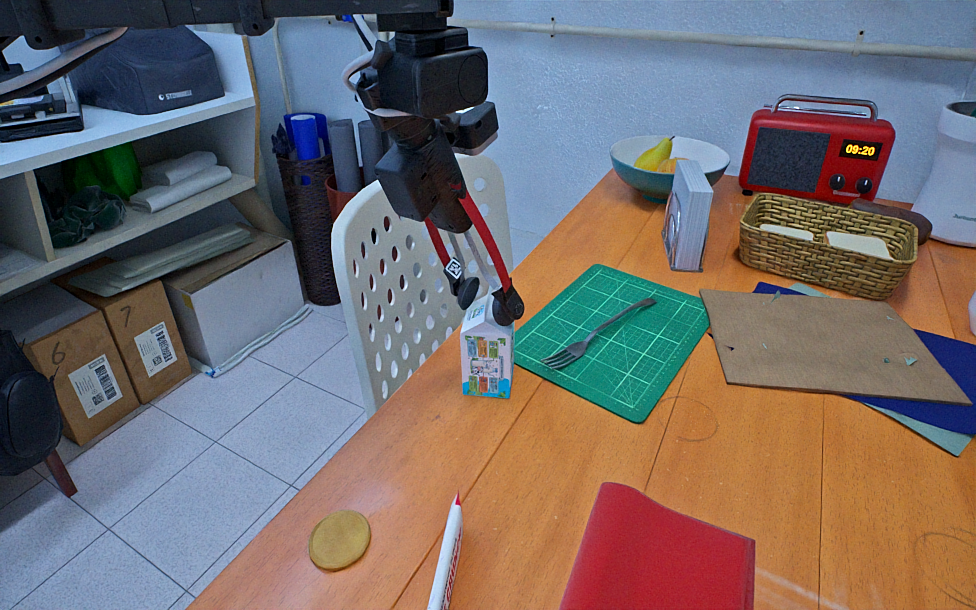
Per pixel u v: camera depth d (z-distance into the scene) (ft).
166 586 4.240
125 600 4.154
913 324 2.547
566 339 2.475
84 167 5.485
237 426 5.651
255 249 6.759
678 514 1.708
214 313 6.241
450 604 1.501
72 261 4.732
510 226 6.320
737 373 2.257
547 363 2.296
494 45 5.489
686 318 2.597
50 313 5.277
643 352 2.387
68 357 5.171
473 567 1.590
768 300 2.704
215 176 5.944
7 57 5.241
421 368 2.343
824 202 3.740
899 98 4.063
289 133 6.873
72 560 4.435
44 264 4.559
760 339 2.438
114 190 5.478
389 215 3.102
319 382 6.202
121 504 4.877
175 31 5.464
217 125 6.126
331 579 1.567
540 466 1.893
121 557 4.450
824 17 4.085
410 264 3.279
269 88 7.355
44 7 1.038
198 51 5.366
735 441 1.972
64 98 5.052
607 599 1.446
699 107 4.777
